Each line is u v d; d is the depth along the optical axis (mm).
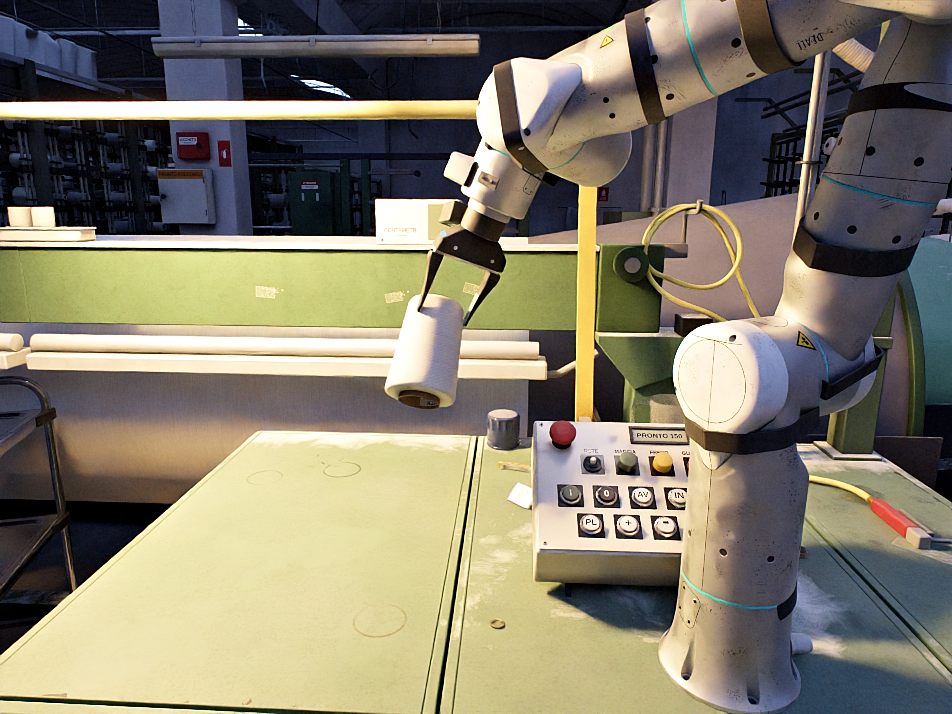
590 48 634
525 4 9358
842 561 997
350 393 1913
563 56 657
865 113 577
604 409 1837
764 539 664
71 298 1594
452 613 901
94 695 716
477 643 805
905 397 1662
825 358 651
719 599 694
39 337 1553
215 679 741
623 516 866
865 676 751
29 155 4396
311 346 1513
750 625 687
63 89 4800
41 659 773
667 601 893
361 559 996
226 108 1325
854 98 595
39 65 4460
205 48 3000
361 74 8932
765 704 693
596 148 748
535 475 923
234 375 1929
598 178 806
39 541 1728
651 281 1478
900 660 778
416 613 864
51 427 1819
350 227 6185
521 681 740
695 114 6160
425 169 10383
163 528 1090
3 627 1885
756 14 535
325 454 1422
